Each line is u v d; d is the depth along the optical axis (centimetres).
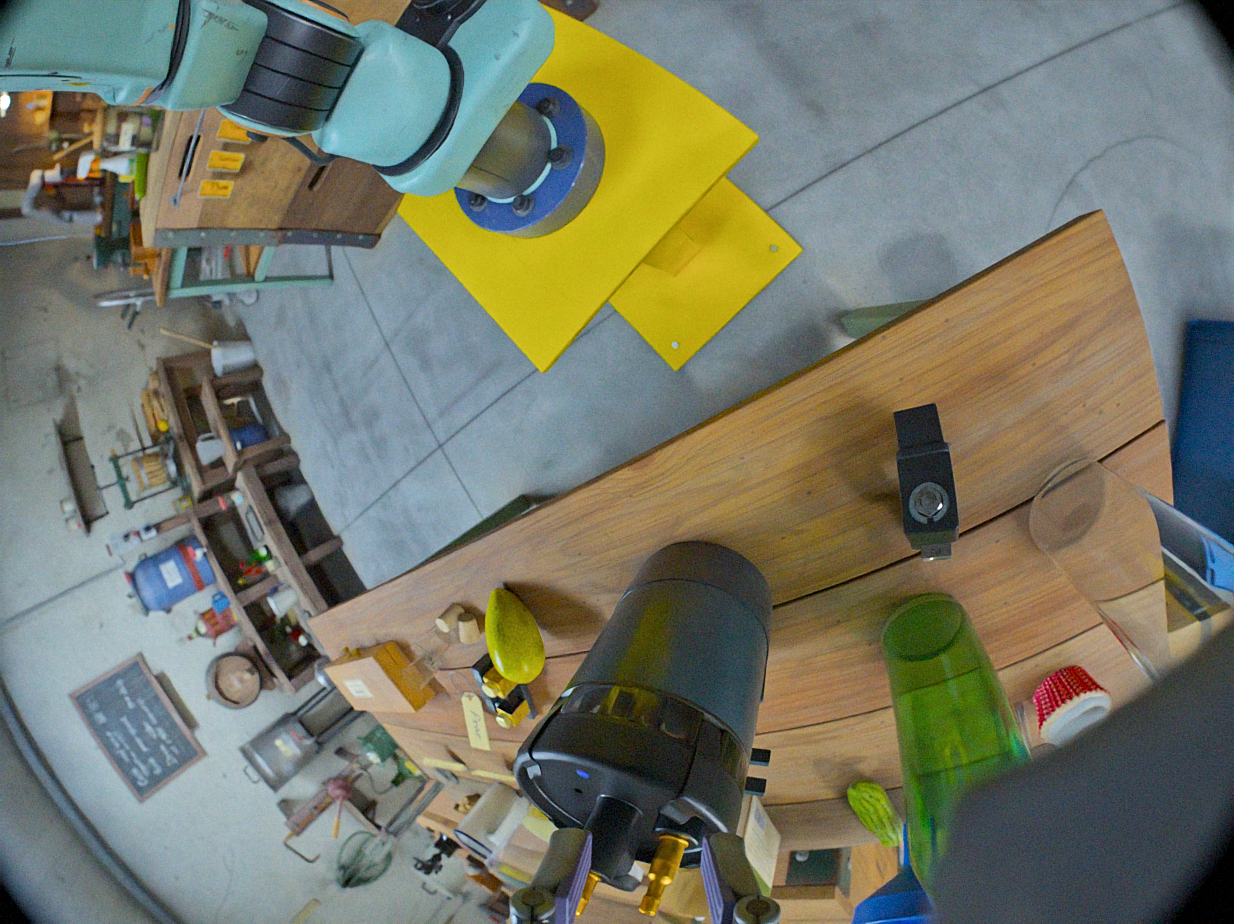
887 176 70.2
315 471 202.3
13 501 87.9
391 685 51.1
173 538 172.2
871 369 21.1
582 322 42.3
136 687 117.2
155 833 82.9
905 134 64.6
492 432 137.2
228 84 10.4
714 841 9.0
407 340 142.3
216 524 193.5
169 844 85.1
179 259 82.9
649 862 14.8
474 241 44.6
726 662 18.7
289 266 166.0
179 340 210.5
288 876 122.8
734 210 86.8
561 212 36.4
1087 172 45.0
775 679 29.7
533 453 132.7
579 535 33.1
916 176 67.2
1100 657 16.5
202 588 157.0
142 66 5.8
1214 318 33.5
